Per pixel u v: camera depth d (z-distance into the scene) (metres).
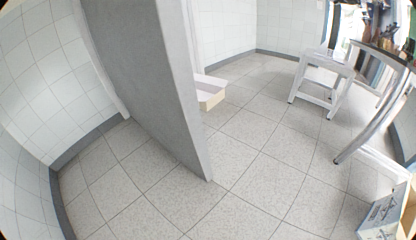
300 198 0.485
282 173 0.605
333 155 0.617
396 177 0.292
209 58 1.478
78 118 0.713
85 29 0.467
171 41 0.161
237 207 0.508
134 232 0.412
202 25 1.142
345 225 0.288
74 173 0.639
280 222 0.419
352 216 0.306
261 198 0.525
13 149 0.239
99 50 0.533
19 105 0.294
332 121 0.825
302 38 1.533
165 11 0.127
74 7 0.310
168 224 0.459
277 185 0.561
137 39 0.196
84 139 0.801
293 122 0.864
